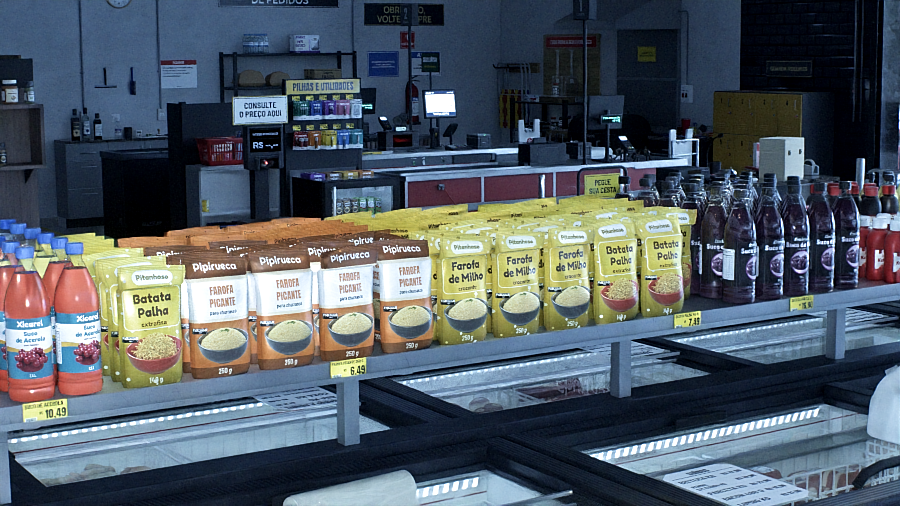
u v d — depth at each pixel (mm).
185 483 3119
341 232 3367
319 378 2988
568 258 3341
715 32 14368
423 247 3164
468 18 17300
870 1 12642
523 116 17011
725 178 3996
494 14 17495
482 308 3215
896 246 3946
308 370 2971
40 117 6557
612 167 9398
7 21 14347
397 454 3408
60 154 14588
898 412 3504
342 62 16447
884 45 12591
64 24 14665
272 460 3254
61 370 2740
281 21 15978
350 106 10480
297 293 2966
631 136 14752
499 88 17656
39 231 2976
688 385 3944
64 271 2729
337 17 16348
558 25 15122
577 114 15340
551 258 3319
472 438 3520
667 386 3935
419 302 3124
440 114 13285
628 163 11268
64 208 14616
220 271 2899
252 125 6993
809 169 9812
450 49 17212
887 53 12623
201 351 2869
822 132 13056
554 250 3320
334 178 10116
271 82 15670
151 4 15143
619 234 3447
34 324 2672
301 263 2999
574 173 11019
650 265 3481
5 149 6664
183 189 11766
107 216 13550
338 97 10502
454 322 3183
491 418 3611
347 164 10605
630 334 3432
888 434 3510
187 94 15476
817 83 13259
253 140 6999
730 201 4000
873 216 4405
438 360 3143
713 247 3728
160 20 15217
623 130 14687
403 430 3504
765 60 13803
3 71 6619
